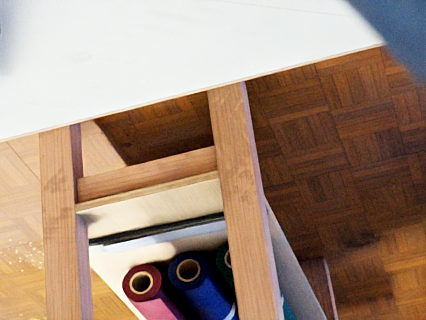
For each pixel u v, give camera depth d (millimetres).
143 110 2137
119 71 735
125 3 676
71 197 2002
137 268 2194
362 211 2611
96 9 677
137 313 2409
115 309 2937
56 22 684
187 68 741
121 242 2062
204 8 689
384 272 2930
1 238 2520
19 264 2643
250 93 2129
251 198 1900
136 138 2221
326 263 2822
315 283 2766
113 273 2222
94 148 2235
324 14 708
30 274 2697
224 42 721
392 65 2102
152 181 1989
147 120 2169
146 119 2165
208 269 2142
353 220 2646
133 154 2272
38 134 2167
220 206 2030
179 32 707
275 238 2170
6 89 738
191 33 709
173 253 2175
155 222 2055
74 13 678
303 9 701
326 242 2733
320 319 2560
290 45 732
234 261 1851
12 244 2551
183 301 2381
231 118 1991
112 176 2018
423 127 2312
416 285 3031
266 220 1921
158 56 726
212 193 1984
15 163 2249
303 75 2097
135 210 2006
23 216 2443
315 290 2757
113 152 2256
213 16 696
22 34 690
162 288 2171
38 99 752
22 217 2447
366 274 2928
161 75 745
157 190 1962
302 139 2298
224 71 749
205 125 2208
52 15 677
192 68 742
